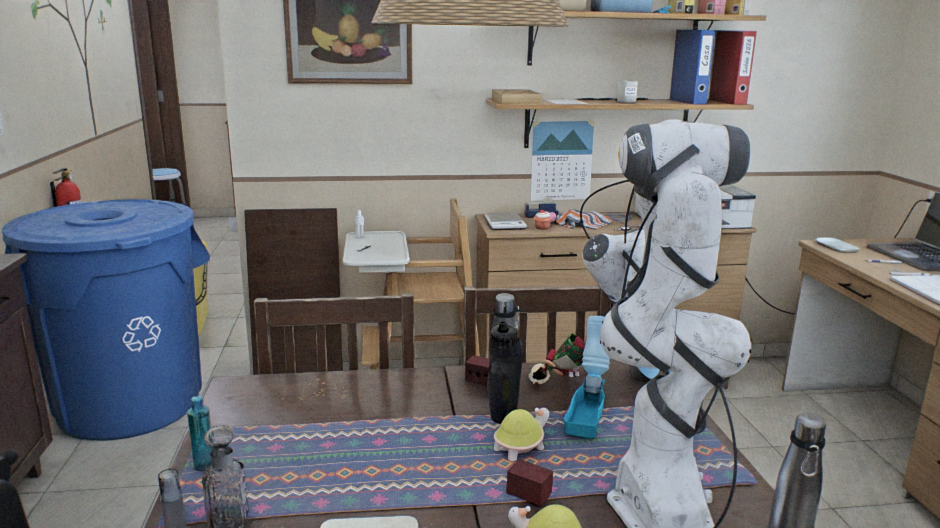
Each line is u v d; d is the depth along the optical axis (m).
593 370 1.683
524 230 3.007
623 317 1.243
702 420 1.240
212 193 6.197
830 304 3.239
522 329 2.018
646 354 1.229
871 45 3.260
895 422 3.104
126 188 4.627
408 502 1.345
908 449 2.901
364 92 3.035
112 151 4.396
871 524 2.452
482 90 3.096
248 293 3.246
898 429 3.049
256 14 2.884
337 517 1.305
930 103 3.138
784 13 3.162
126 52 4.692
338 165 3.117
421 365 3.470
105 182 4.268
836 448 2.902
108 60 4.367
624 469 1.339
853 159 3.427
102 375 2.770
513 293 1.990
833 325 3.276
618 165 3.283
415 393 1.753
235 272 4.858
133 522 2.405
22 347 2.455
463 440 1.553
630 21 3.086
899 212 3.342
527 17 1.095
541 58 3.086
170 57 5.721
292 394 1.738
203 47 5.821
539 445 1.514
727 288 3.178
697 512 1.239
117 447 2.830
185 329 2.990
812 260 3.072
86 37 4.037
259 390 1.755
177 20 5.732
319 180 3.127
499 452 1.511
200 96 5.936
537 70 3.100
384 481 1.408
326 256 3.175
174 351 2.933
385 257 2.847
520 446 1.473
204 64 5.862
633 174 1.201
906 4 3.221
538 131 3.183
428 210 3.233
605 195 3.321
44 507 2.471
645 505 1.265
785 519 1.197
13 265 2.354
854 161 3.431
